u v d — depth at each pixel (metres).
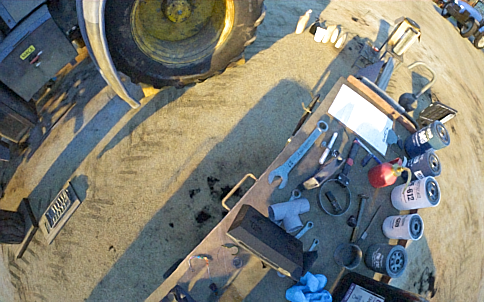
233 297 0.374
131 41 0.996
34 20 0.505
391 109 0.632
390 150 0.576
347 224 0.457
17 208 0.992
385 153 0.566
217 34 1.386
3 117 0.569
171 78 1.465
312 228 0.459
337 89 0.681
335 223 0.465
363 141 0.584
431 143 0.447
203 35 1.479
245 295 0.378
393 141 0.576
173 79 1.486
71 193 1.192
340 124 0.608
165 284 0.376
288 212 0.421
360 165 0.545
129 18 0.856
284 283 0.394
